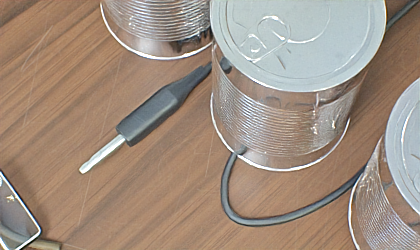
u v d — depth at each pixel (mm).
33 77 496
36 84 495
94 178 475
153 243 462
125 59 500
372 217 410
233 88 404
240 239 463
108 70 498
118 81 496
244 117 423
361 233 439
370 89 494
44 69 498
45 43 504
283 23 387
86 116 488
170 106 477
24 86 494
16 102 491
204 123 486
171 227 466
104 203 470
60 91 493
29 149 481
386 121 487
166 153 480
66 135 484
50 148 481
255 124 423
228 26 387
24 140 483
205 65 499
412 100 371
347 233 464
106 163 478
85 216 468
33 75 497
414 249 390
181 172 476
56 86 494
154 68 498
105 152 470
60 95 493
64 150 481
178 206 470
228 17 389
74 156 480
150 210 469
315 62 381
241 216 468
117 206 470
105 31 507
